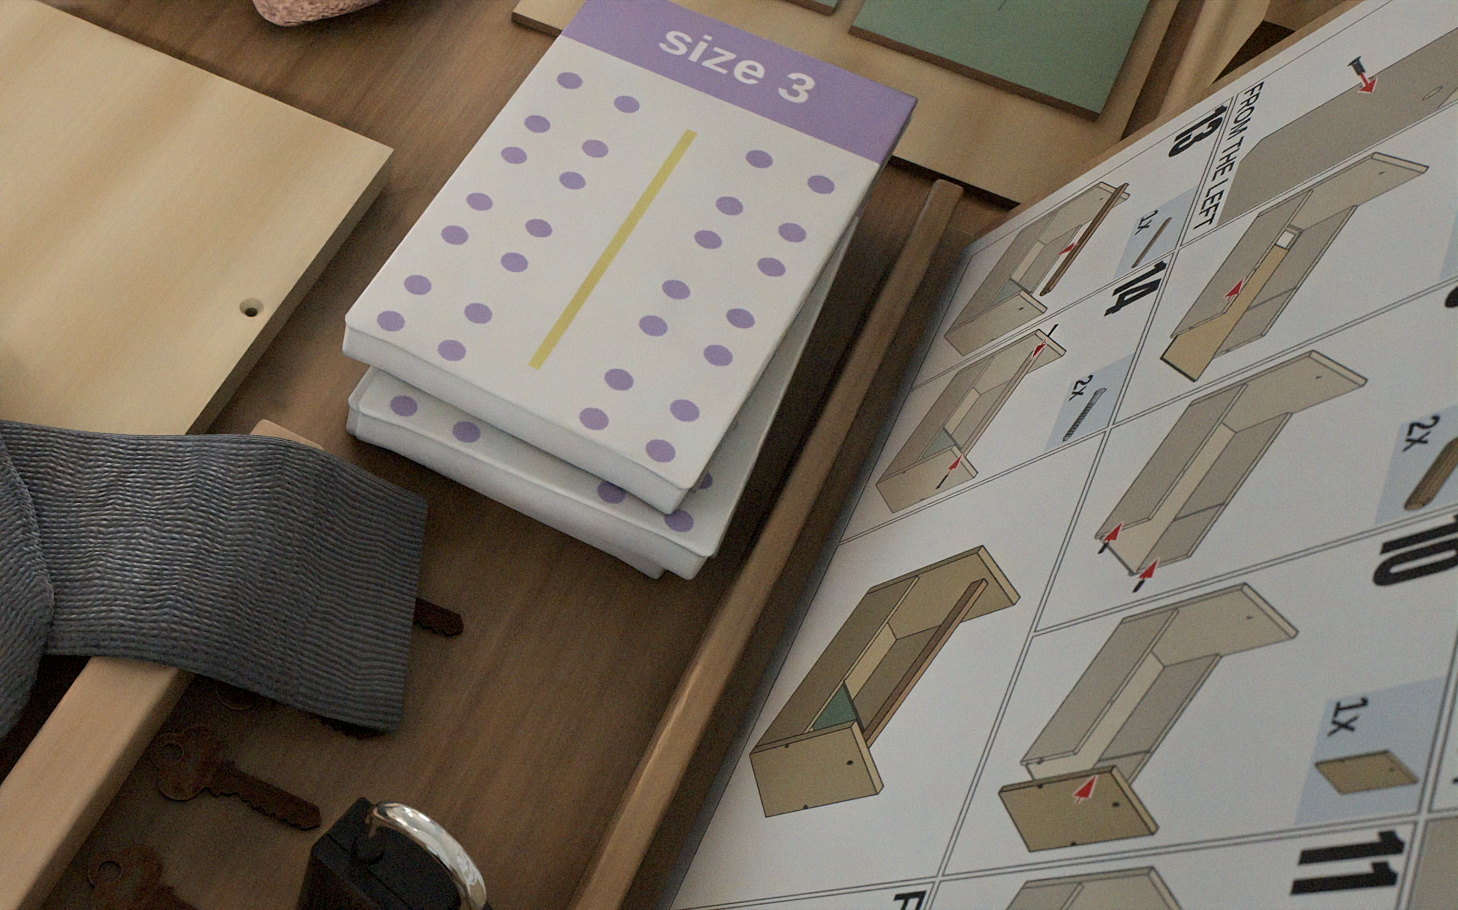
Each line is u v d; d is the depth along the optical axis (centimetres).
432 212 43.8
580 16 47.8
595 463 40.6
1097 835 26.1
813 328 44.7
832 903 31.5
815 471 42.2
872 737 34.2
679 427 40.0
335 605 41.2
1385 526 25.0
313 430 46.4
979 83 52.7
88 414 44.9
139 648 39.3
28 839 37.5
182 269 47.6
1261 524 27.7
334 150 50.1
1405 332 27.7
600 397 40.5
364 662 41.0
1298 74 37.1
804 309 44.0
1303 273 31.6
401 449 43.3
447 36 54.8
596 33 47.4
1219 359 32.1
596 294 42.2
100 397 45.2
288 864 39.6
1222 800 24.2
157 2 56.0
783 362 43.1
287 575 40.7
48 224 48.7
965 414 40.6
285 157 49.9
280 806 40.1
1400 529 24.7
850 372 43.9
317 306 48.7
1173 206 38.2
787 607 41.9
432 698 41.8
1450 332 26.7
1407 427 26.1
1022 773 28.9
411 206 50.8
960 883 28.4
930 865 29.5
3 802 38.0
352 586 41.6
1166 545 29.6
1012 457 37.0
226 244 48.1
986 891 27.6
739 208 43.7
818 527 43.2
